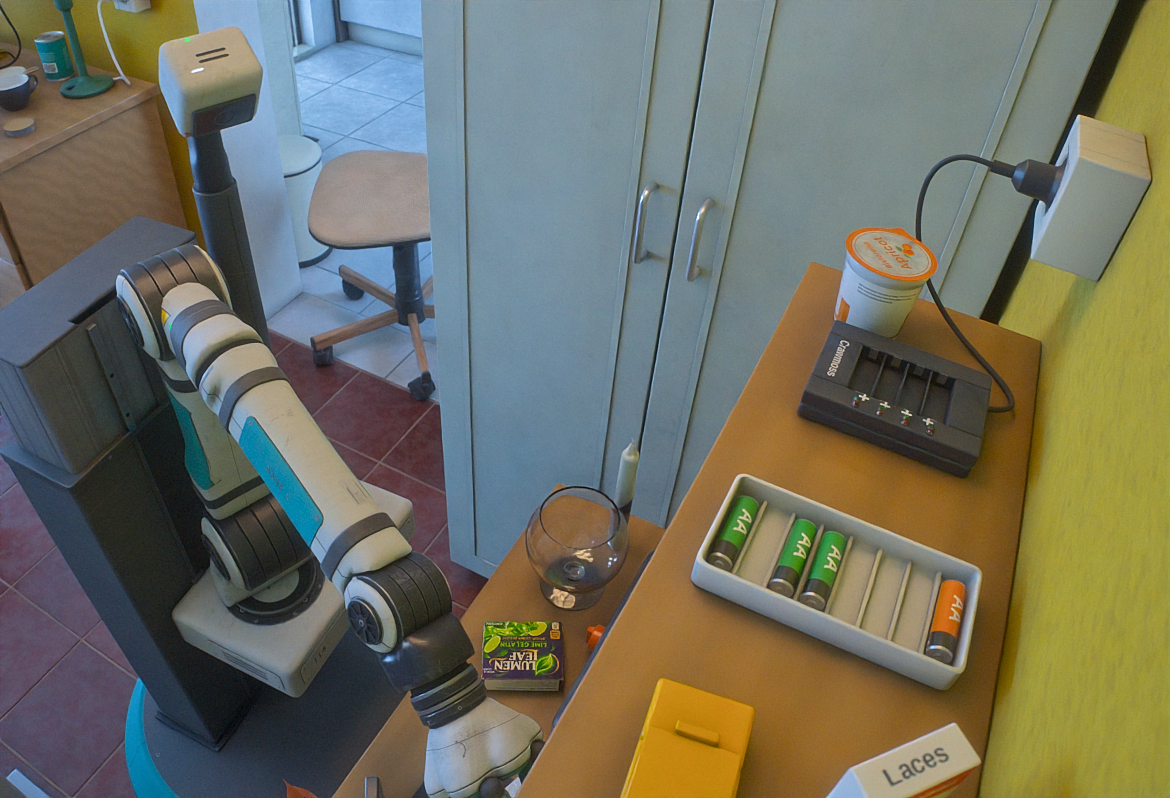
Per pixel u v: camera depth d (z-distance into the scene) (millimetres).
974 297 908
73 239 1942
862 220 920
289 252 2497
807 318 643
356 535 672
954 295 919
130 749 1327
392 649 659
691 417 1229
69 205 1896
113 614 1082
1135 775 242
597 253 1129
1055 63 727
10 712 1563
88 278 862
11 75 1863
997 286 1039
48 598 1764
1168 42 540
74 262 882
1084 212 506
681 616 445
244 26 1996
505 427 1449
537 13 953
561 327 1244
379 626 648
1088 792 269
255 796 1251
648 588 457
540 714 872
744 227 999
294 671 1045
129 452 930
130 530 969
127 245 910
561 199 1103
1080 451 440
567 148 1049
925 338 635
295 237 2633
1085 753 285
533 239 1167
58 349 795
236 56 793
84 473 870
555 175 1083
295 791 614
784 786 378
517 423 1427
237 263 1008
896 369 586
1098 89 767
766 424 555
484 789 619
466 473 1590
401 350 2445
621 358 1224
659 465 1323
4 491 1972
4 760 1491
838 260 965
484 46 1013
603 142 1020
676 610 447
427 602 667
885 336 616
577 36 948
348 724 1353
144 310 780
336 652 1450
